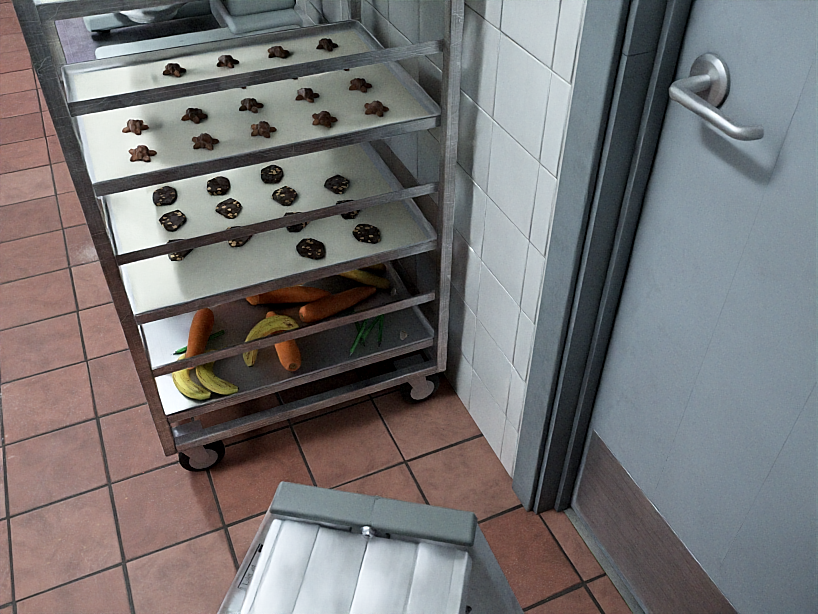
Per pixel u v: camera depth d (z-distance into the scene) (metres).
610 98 1.015
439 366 1.770
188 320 1.801
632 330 1.252
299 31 1.653
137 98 1.139
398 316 1.816
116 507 1.651
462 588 0.715
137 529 1.611
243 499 1.668
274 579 0.719
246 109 1.409
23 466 1.728
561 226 1.195
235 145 1.317
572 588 1.522
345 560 0.734
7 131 2.836
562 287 1.244
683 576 1.308
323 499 0.763
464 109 1.426
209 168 1.256
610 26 0.957
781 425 0.996
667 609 1.387
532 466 1.552
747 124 0.913
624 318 1.264
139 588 1.514
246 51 1.599
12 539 1.593
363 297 1.836
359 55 1.237
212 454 1.686
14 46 3.389
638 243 1.174
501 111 1.298
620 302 1.262
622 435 1.370
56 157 2.703
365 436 1.797
